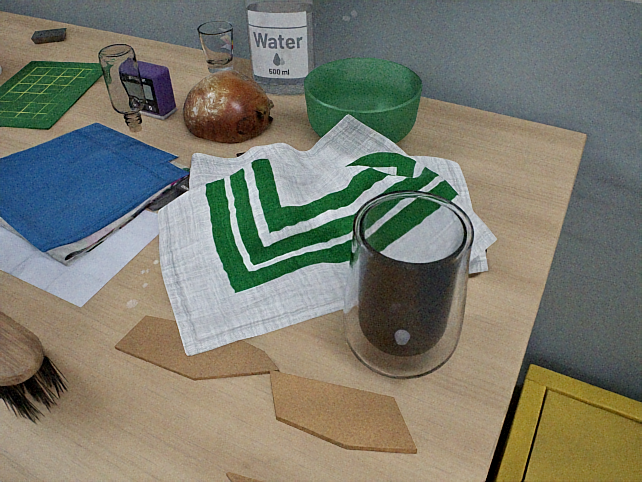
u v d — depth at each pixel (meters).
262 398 0.406
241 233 0.507
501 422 0.389
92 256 0.518
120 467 0.368
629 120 0.651
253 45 0.701
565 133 0.664
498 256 0.511
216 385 0.415
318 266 0.494
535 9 0.625
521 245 0.521
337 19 0.745
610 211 0.732
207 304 0.471
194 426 0.390
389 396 0.399
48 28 0.937
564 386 0.868
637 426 0.818
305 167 0.611
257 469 0.367
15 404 0.404
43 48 0.875
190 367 0.422
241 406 0.402
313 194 0.528
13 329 0.384
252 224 0.508
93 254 0.520
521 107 0.703
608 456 0.785
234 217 0.517
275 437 0.384
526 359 0.972
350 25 0.742
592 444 0.800
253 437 0.384
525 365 0.982
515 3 0.631
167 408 0.401
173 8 0.857
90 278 0.497
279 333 0.450
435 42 0.703
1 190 0.571
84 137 0.650
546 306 0.880
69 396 0.409
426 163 0.560
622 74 0.624
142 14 0.893
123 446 0.379
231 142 0.653
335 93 0.686
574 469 0.773
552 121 0.696
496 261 0.506
